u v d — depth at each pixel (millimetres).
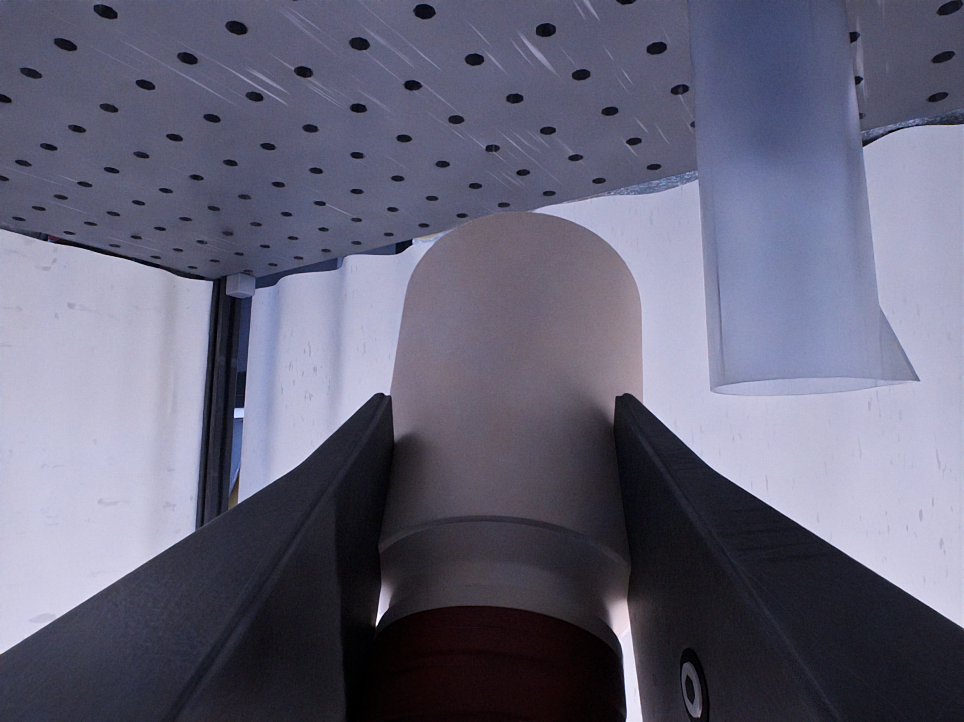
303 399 806
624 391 116
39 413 692
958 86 403
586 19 348
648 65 389
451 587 84
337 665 76
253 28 357
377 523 94
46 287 710
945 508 414
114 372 758
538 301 120
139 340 789
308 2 336
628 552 92
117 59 384
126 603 54
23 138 480
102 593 55
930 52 370
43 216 638
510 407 101
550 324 116
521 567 87
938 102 422
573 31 358
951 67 383
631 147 493
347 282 758
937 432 422
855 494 465
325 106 438
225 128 467
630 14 344
